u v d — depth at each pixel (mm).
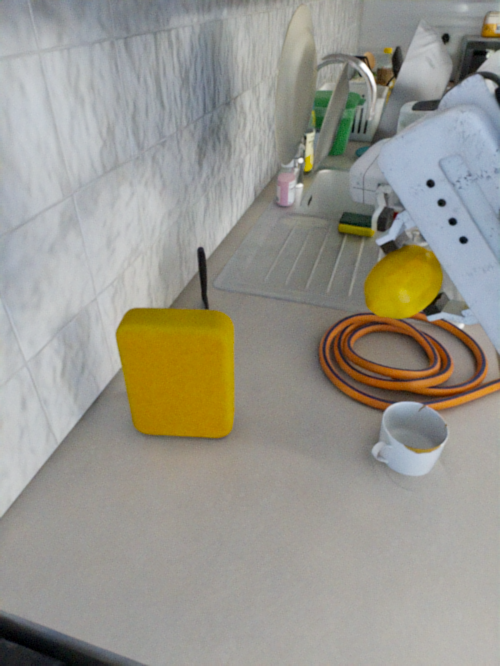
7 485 552
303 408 698
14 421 544
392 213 431
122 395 719
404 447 572
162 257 841
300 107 866
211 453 631
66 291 594
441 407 687
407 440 643
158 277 840
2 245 480
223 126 1014
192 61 818
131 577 500
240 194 1215
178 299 935
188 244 944
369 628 461
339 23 2214
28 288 527
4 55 442
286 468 612
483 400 712
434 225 326
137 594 486
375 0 2892
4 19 434
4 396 521
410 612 473
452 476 603
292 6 1379
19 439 558
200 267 830
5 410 527
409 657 441
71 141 553
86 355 663
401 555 520
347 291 969
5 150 462
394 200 463
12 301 507
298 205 1322
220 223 1106
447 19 2843
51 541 531
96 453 630
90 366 678
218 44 912
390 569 507
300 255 1095
